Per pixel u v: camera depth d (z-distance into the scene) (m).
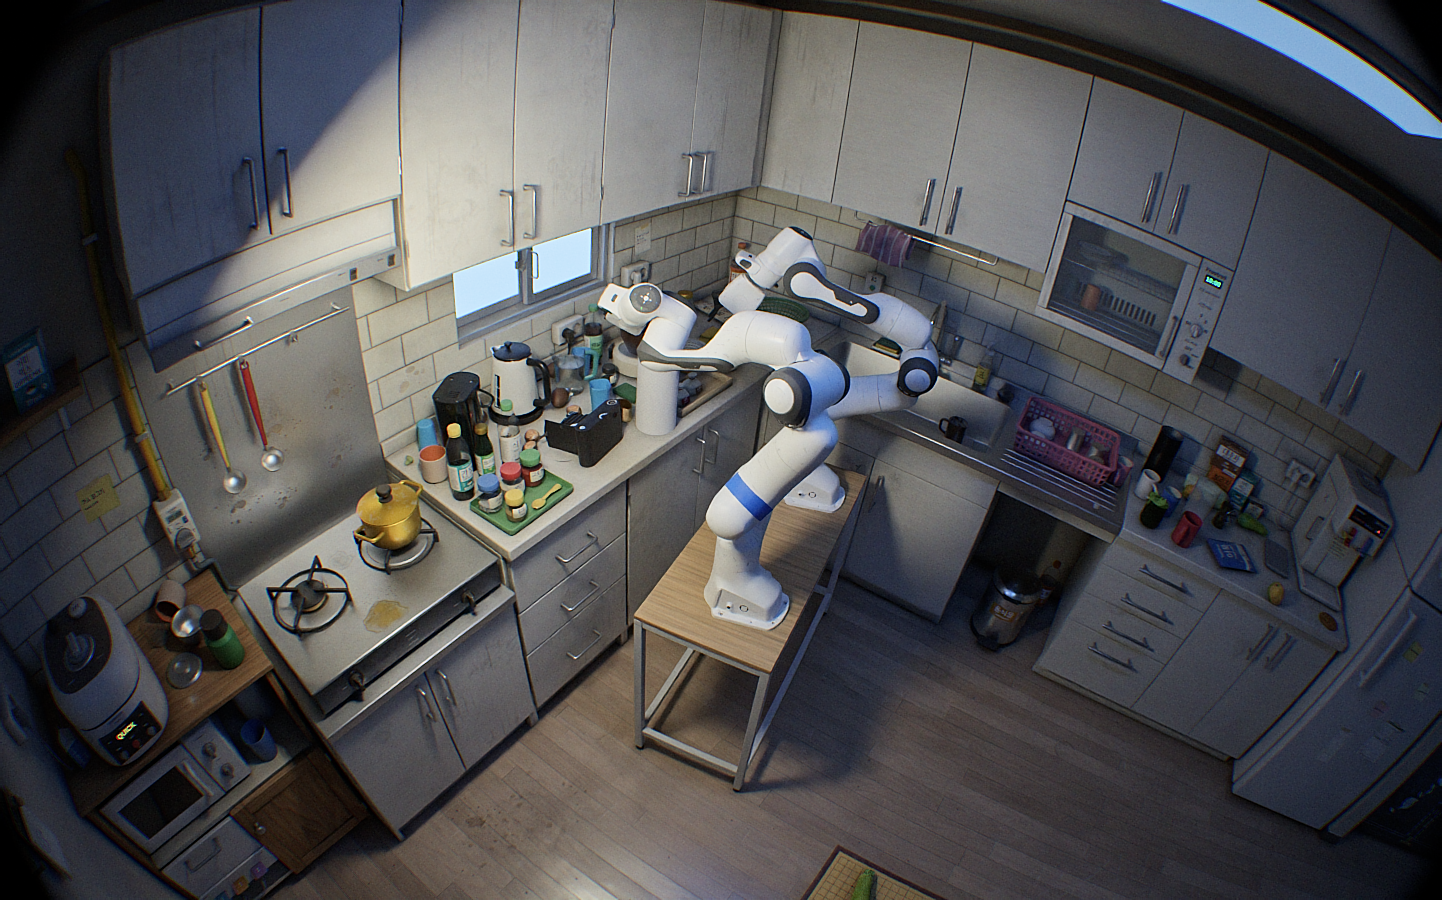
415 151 1.167
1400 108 0.381
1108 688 2.233
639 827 1.852
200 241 0.846
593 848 1.771
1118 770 2.087
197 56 0.656
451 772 1.738
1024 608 2.436
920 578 2.531
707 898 1.681
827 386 1.327
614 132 1.628
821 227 2.678
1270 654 1.752
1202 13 0.582
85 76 0.589
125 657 0.875
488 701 1.779
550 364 2.226
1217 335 1.695
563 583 1.887
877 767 2.104
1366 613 1.481
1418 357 1.219
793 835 1.879
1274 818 1.808
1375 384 1.373
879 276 2.606
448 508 1.683
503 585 1.685
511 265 2.075
